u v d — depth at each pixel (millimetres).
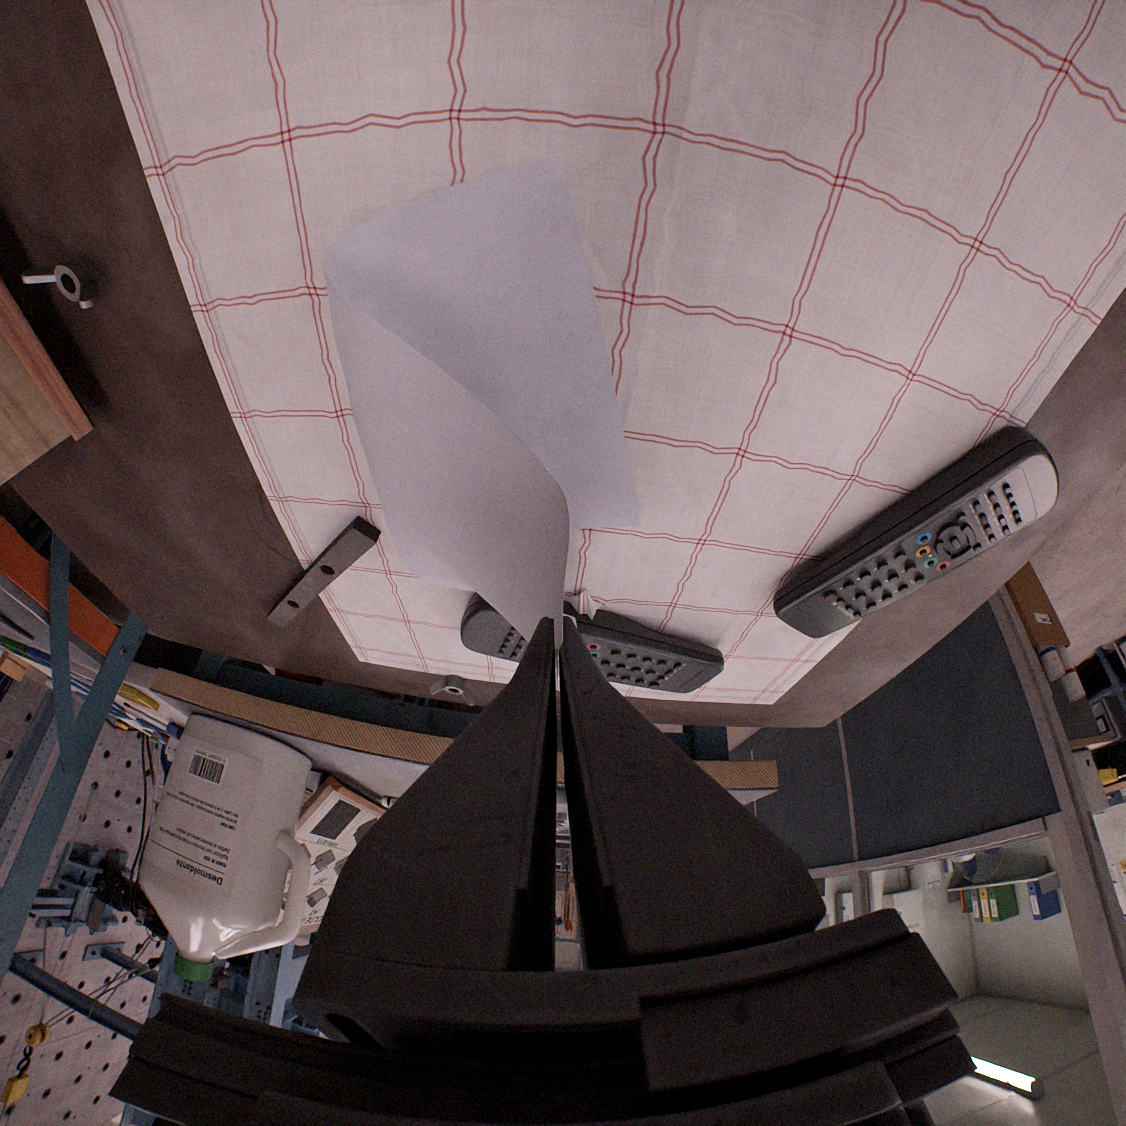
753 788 397
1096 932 492
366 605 280
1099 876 539
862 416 147
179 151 75
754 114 75
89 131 63
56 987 2217
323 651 349
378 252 109
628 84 73
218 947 283
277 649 360
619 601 253
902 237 92
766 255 108
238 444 177
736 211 98
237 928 287
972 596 229
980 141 64
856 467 166
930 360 122
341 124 79
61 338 118
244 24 53
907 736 1402
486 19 60
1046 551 1220
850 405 144
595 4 57
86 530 239
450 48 66
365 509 209
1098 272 77
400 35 62
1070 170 60
